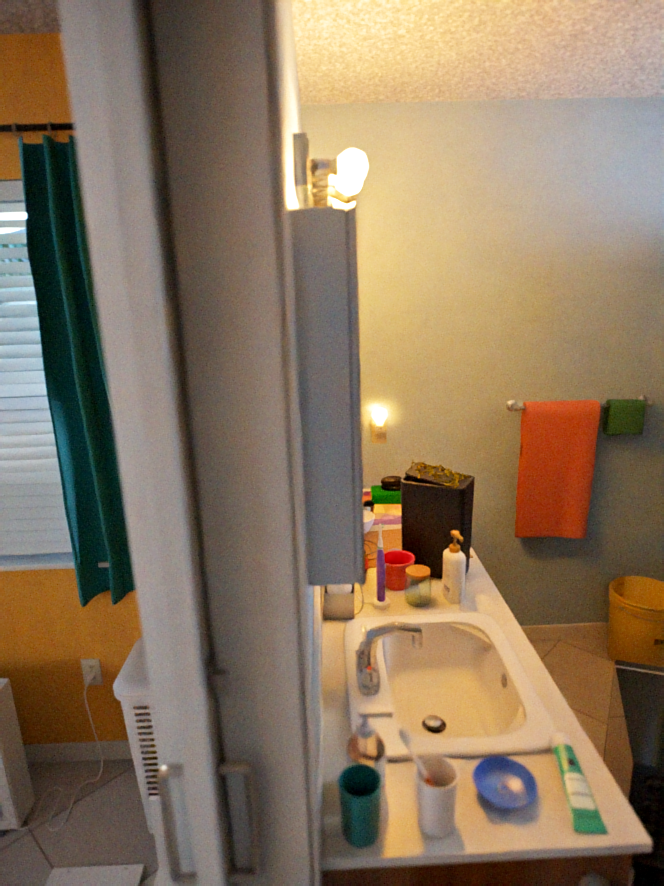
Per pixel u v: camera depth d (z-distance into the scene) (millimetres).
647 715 1695
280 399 686
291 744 816
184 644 694
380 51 1794
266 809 844
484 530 2758
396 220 2381
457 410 2600
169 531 655
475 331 2510
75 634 2096
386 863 917
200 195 625
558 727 1175
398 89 2127
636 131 2319
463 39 1727
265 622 763
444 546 1765
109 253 637
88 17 578
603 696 2495
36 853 1855
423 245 2410
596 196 2380
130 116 544
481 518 2741
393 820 977
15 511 2017
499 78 2049
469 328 2506
